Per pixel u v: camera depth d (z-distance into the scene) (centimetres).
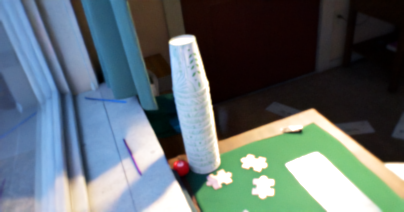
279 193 77.7
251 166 85.6
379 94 216.4
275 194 77.6
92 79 110.9
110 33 82.1
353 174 79.4
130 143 86.5
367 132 188.6
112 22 81.1
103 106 102.8
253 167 85.3
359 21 239.2
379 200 72.6
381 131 188.2
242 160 87.4
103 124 95.0
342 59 249.6
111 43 83.3
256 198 77.4
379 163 81.4
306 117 99.3
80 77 109.2
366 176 78.4
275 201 76.0
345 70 245.3
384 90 219.2
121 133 90.5
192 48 70.2
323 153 86.2
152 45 192.8
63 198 64.6
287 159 86.2
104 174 78.3
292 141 91.3
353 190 75.3
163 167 77.7
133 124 93.1
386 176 78.0
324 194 75.5
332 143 88.7
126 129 91.6
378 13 206.8
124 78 88.5
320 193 75.9
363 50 233.6
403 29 193.3
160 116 132.3
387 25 250.8
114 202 71.0
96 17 79.4
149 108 84.8
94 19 79.7
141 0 178.5
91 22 80.4
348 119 200.2
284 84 240.3
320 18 225.8
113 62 85.8
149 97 82.6
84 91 111.9
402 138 181.1
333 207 72.5
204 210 76.3
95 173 79.0
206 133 79.6
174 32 191.8
